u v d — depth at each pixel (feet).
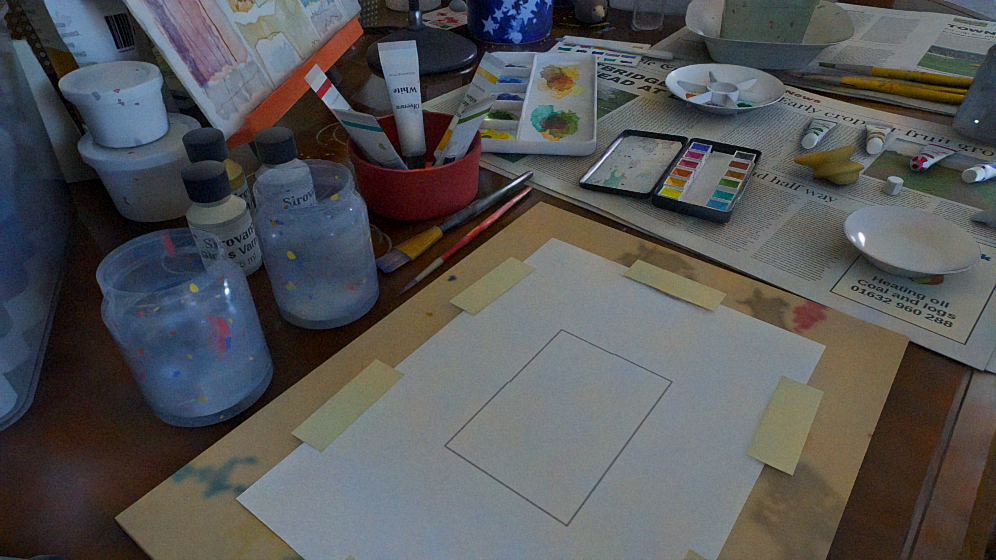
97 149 1.731
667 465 1.135
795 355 1.346
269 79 2.098
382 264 1.636
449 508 1.072
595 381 1.292
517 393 1.269
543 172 2.024
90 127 1.696
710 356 1.345
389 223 1.814
